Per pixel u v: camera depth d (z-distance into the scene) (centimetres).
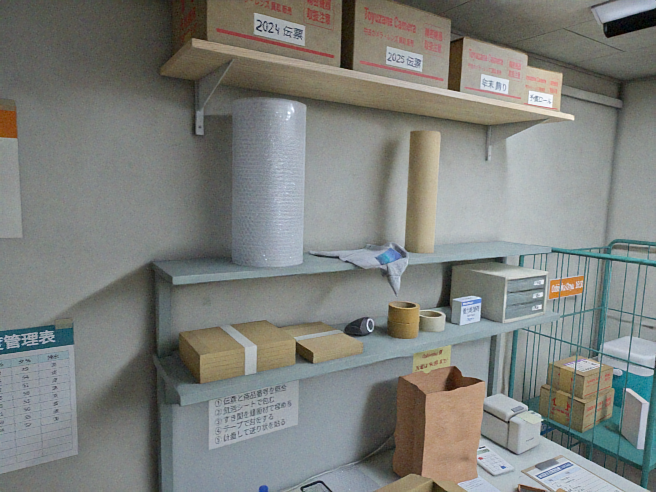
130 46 111.8
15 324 105.7
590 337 240.6
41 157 104.6
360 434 164.7
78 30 105.6
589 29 164.1
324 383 153.2
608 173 240.6
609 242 244.7
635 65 207.1
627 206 236.4
